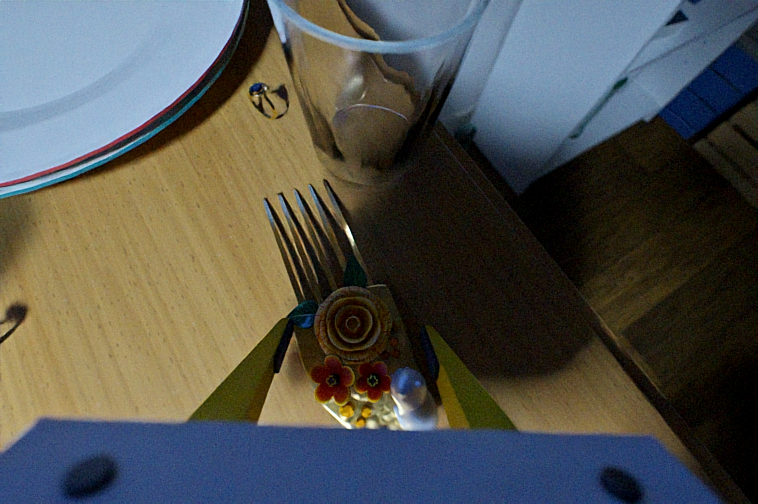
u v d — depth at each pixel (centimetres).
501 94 95.0
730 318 99.4
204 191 19.5
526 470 6.1
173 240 18.4
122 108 17.9
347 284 17.2
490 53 89.5
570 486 5.9
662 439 16.7
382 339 15.7
